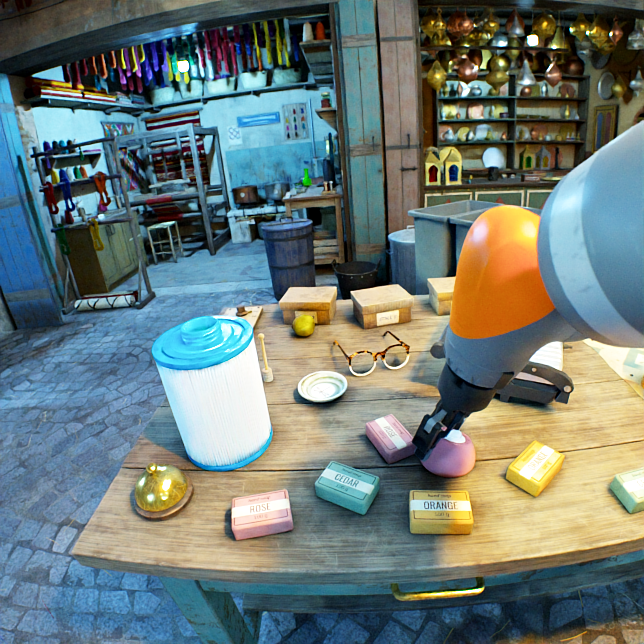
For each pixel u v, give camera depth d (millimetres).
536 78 4359
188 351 522
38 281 3008
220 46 3546
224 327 583
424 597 456
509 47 2979
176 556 444
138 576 1130
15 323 3185
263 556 442
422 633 924
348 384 769
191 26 2740
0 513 1351
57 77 3499
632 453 512
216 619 593
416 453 538
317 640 937
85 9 2606
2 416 1994
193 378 505
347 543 451
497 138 4723
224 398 531
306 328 944
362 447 605
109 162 4486
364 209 3164
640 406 601
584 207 188
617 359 739
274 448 619
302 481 551
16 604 999
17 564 1138
